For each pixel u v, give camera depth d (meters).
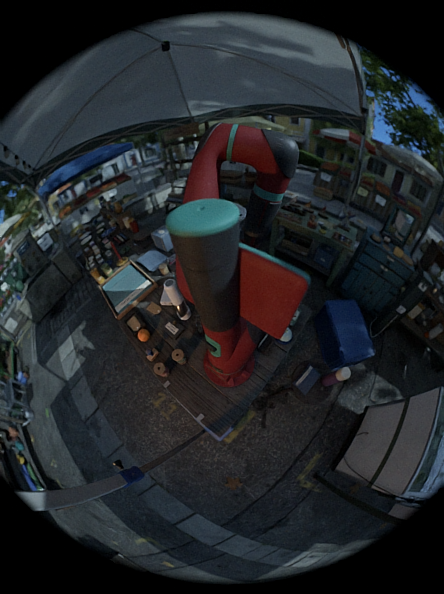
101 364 1.406
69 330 1.675
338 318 1.233
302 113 1.055
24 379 1.042
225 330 0.309
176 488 0.700
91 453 0.772
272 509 0.523
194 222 0.141
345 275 1.609
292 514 0.441
